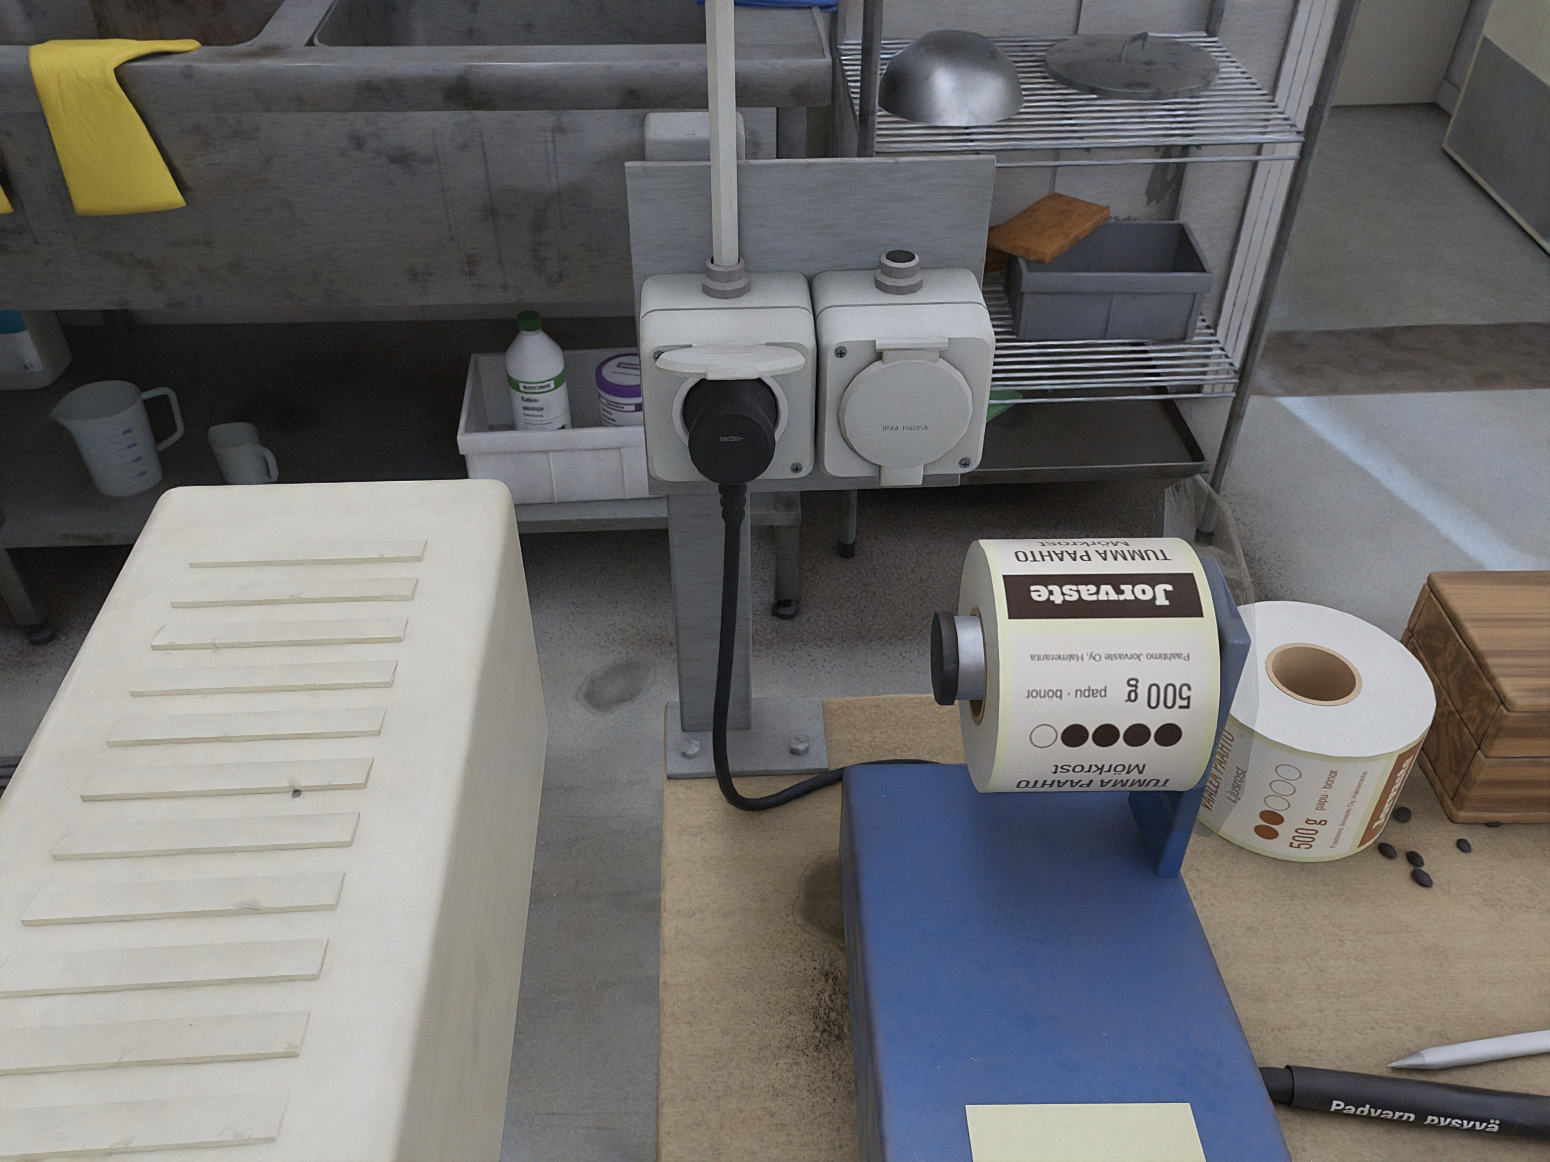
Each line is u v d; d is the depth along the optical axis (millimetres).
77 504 1985
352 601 424
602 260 1681
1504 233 3201
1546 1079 583
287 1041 303
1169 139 1831
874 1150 473
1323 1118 567
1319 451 2489
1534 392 2649
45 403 2198
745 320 517
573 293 1708
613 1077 1509
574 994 1591
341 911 332
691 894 654
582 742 1908
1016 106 1902
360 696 391
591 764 1875
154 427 2146
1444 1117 558
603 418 2020
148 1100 294
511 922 448
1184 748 472
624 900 1696
